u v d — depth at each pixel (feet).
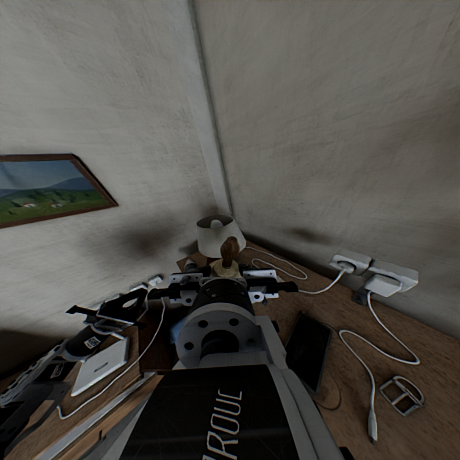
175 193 2.142
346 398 0.733
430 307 1.211
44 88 1.095
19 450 1.250
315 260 1.971
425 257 1.062
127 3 1.151
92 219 1.655
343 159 1.124
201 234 1.580
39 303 1.706
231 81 1.501
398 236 1.118
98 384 1.609
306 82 1.048
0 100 1.011
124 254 2.081
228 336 0.269
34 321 1.759
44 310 1.772
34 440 1.292
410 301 1.308
